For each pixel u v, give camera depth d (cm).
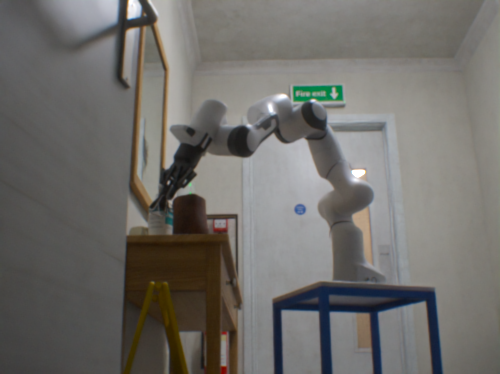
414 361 341.9
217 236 165.4
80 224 85.9
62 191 81.3
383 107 397.9
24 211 71.5
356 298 208.6
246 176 382.3
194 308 199.2
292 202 385.5
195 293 170.4
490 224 360.9
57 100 81.7
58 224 79.5
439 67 405.3
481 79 370.4
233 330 266.2
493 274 356.5
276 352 207.9
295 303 201.0
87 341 84.8
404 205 375.1
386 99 399.8
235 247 233.9
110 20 102.1
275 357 207.8
